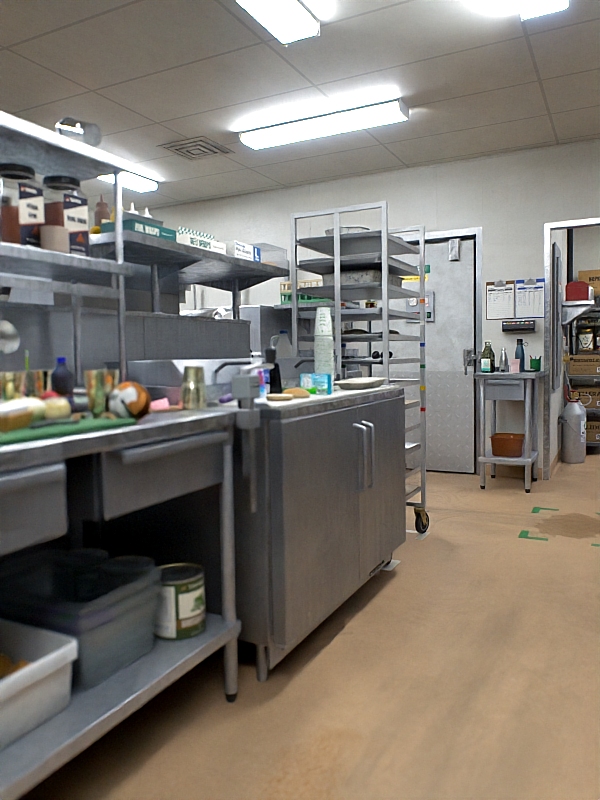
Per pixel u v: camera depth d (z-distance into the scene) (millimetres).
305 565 2028
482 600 2670
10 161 1932
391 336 3150
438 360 5496
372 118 4152
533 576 2944
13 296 2435
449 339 5442
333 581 2231
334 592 2240
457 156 5224
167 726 1796
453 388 5448
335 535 2242
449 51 3403
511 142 4899
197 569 1871
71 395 1771
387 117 4139
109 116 4233
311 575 2069
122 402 1519
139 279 2755
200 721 1818
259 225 6244
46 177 1951
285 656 2202
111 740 1735
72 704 1466
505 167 5150
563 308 5879
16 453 1159
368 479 2535
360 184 5733
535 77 3745
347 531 2342
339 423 2264
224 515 1876
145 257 2520
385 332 3022
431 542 3501
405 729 1762
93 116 4228
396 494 2859
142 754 1671
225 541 1880
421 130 4601
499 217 5194
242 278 3251
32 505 1226
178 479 1633
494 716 1818
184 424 1608
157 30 3133
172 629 1770
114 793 1523
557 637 2312
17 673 1312
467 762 1616
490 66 3590
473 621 2463
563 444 5940
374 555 2607
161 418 1641
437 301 5471
